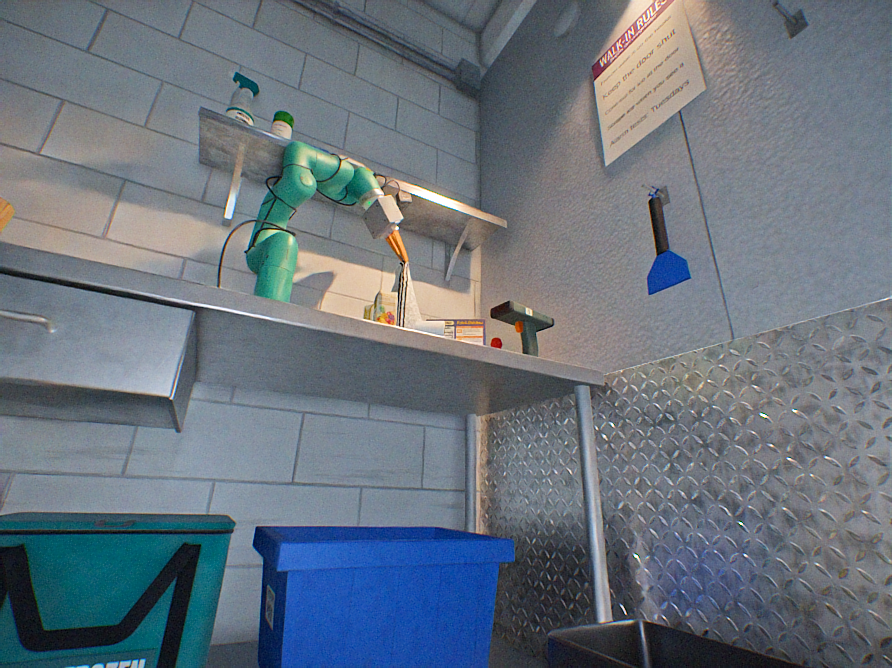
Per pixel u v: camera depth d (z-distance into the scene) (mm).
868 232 693
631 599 916
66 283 620
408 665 806
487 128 2026
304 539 1049
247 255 1092
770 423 756
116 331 628
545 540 1167
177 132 1377
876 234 684
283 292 987
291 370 1030
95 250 1166
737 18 981
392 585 824
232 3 1638
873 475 628
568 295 1292
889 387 632
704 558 806
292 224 1465
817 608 652
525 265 1522
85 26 1346
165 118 1373
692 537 832
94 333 615
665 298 997
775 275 801
